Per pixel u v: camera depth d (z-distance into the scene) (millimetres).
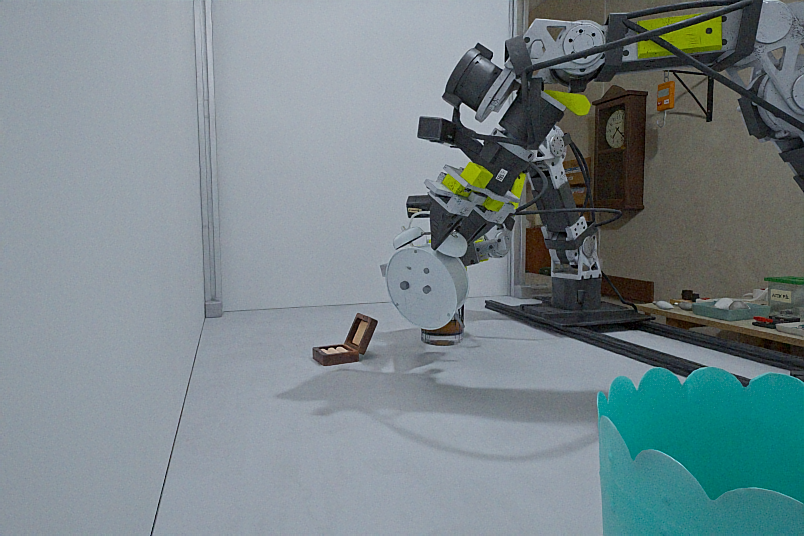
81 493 224
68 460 208
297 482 471
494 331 1091
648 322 1071
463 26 1489
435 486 462
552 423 602
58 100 211
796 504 203
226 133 1316
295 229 1388
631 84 3110
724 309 1838
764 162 2355
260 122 1339
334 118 1397
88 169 253
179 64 792
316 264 1412
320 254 1413
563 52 585
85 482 230
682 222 2792
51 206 198
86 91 254
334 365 846
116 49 329
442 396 695
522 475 481
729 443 373
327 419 618
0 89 157
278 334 1076
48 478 185
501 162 628
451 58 1485
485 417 621
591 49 518
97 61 278
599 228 3406
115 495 285
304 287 1407
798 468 352
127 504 315
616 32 574
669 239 2879
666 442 376
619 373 792
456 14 1480
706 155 2639
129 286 345
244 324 1181
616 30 574
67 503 205
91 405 244
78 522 218
